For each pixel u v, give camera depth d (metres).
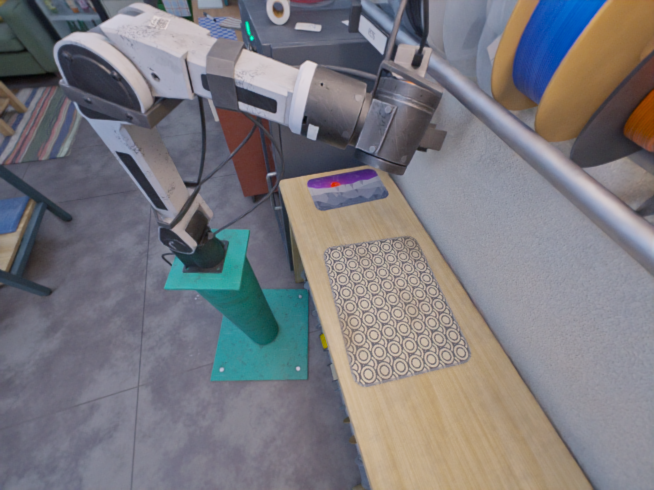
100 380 1.143
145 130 0.281
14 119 2.131
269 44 0.511
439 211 0.637
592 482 0.425
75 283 1.385
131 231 1.590
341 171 0.779
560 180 0.208
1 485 0.943
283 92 0.195
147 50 0.179
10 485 0.944
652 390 0.324
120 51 0.183
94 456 1.001
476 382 0.475
